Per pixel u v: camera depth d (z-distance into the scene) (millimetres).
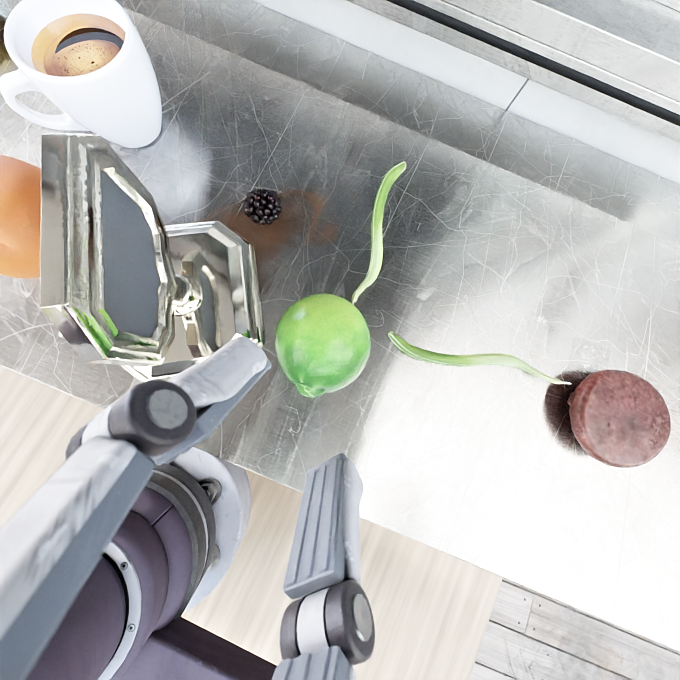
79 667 134
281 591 309
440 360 189
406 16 202
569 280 211
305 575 60
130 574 172
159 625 195
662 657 1056
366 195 211
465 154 223
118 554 174
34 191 148
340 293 197
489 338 199
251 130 212
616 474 190
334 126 218
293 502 324
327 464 90
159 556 190
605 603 177
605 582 179
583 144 266
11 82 152
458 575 324
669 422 181
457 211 214
